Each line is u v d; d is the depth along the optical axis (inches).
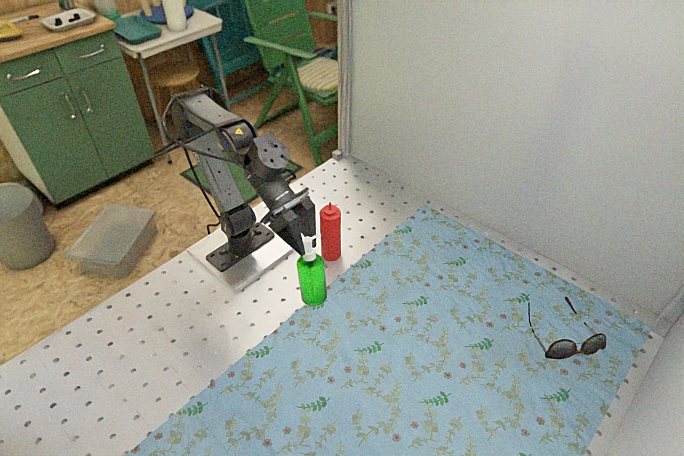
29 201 91.72
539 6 39.32
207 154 36.88
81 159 99.80
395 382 41.34
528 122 45.20
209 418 39.11
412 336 44.68
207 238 53.19
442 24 46.11
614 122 39.96
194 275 50.22
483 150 50.32
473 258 51.77
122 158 106.68
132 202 105.59
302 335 44.79
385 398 40.27
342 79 57.66
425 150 55.93
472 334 44.82
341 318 46.16
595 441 37.82
